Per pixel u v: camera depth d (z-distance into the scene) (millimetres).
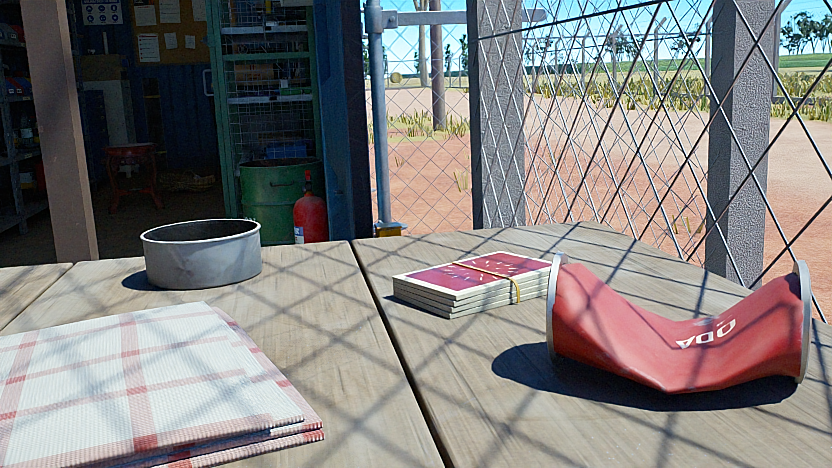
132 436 276
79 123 1416
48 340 394
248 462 281
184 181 6418
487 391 334
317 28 2616
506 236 647
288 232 3462
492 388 337
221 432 280
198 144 8564
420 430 300
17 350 382
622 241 609
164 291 521
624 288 480
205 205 5779
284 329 430
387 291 497
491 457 276
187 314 425
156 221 5184
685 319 416
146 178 7692
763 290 335
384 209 1884
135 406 302
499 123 1525
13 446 271
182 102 8410
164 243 515
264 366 358
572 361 364
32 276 581
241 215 4734
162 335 385
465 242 631
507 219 1568
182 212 5506
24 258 4206
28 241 4687
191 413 295
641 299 455
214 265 521
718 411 304
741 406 308
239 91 4718
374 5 1782
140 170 8472
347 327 429
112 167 5532
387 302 473
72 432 281
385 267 560
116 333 393
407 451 284
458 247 614
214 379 327
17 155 4973
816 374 335
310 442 293
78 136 1402
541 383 340
